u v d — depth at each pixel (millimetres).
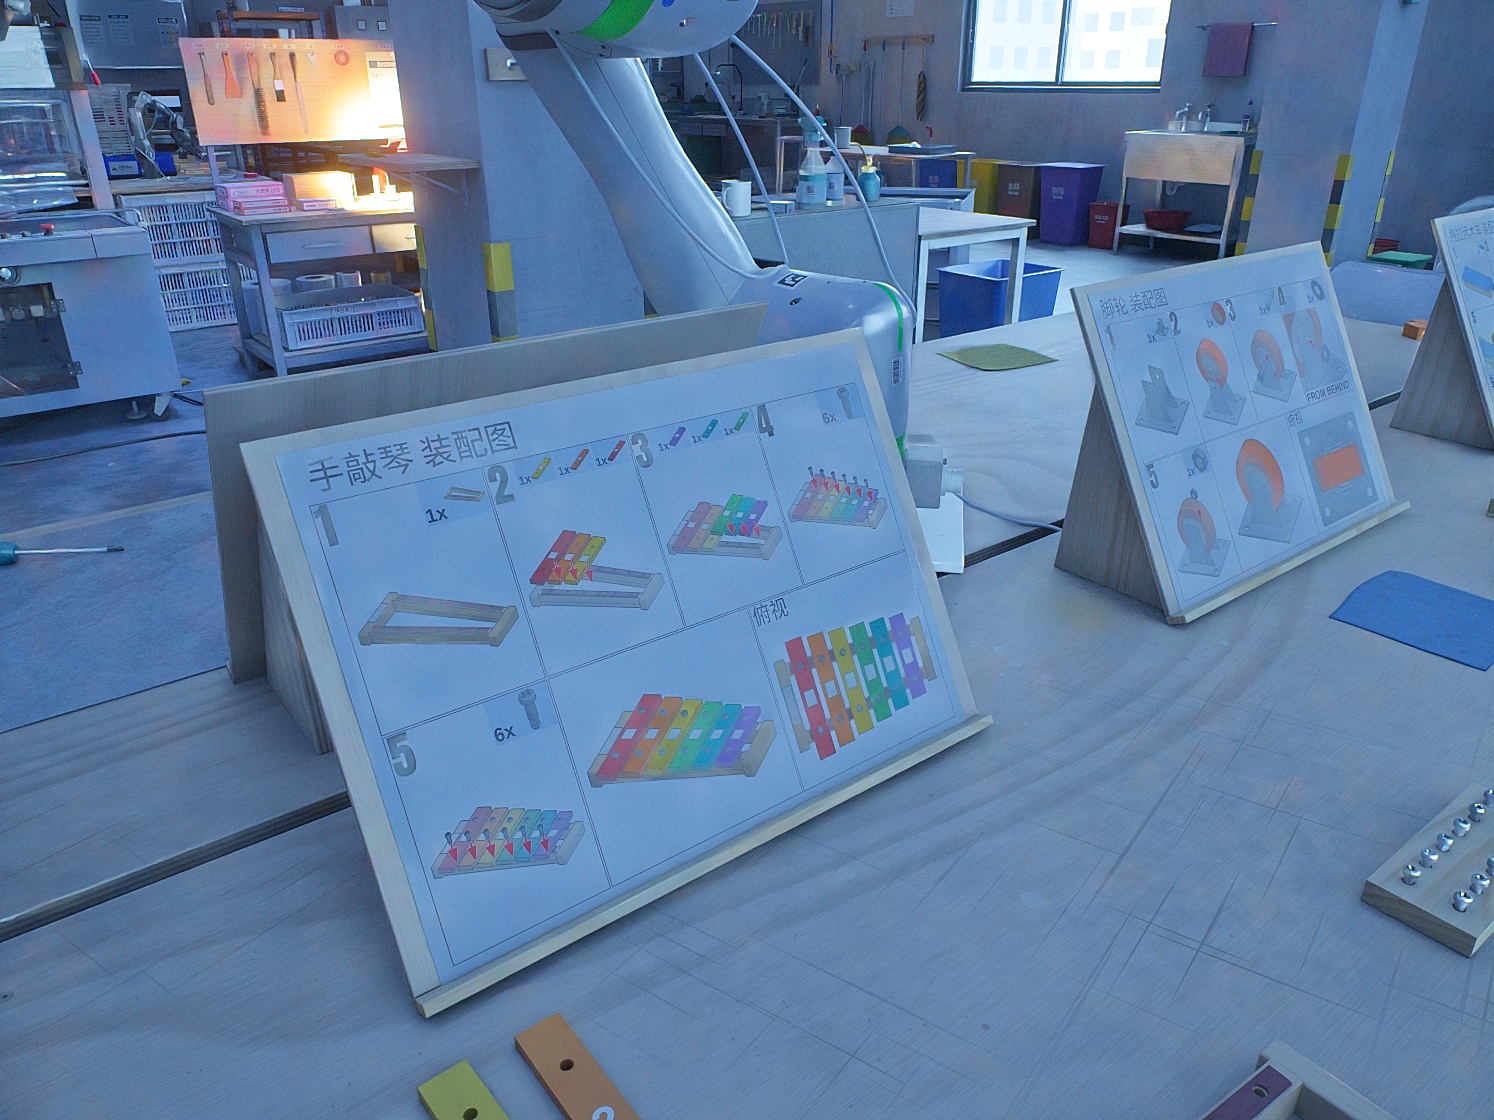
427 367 742
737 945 614
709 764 682
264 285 4316
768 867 674
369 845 566
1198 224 7644
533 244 2772
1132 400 973
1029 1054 545
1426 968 595
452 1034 558
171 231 5686
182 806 735
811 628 741
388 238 4551
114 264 3967
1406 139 6729
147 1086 531
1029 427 1506
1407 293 2344
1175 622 957
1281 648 925
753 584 720
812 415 769
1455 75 6437
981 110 9224
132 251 3915
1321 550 1083
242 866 678
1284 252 1155
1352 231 5615
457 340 3037
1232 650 923
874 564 780
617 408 684
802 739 724
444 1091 518
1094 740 800
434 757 590
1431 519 1188
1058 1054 545
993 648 929
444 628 603
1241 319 1089
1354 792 740
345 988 587
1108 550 1024
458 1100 513
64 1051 550
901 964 600
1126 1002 575
